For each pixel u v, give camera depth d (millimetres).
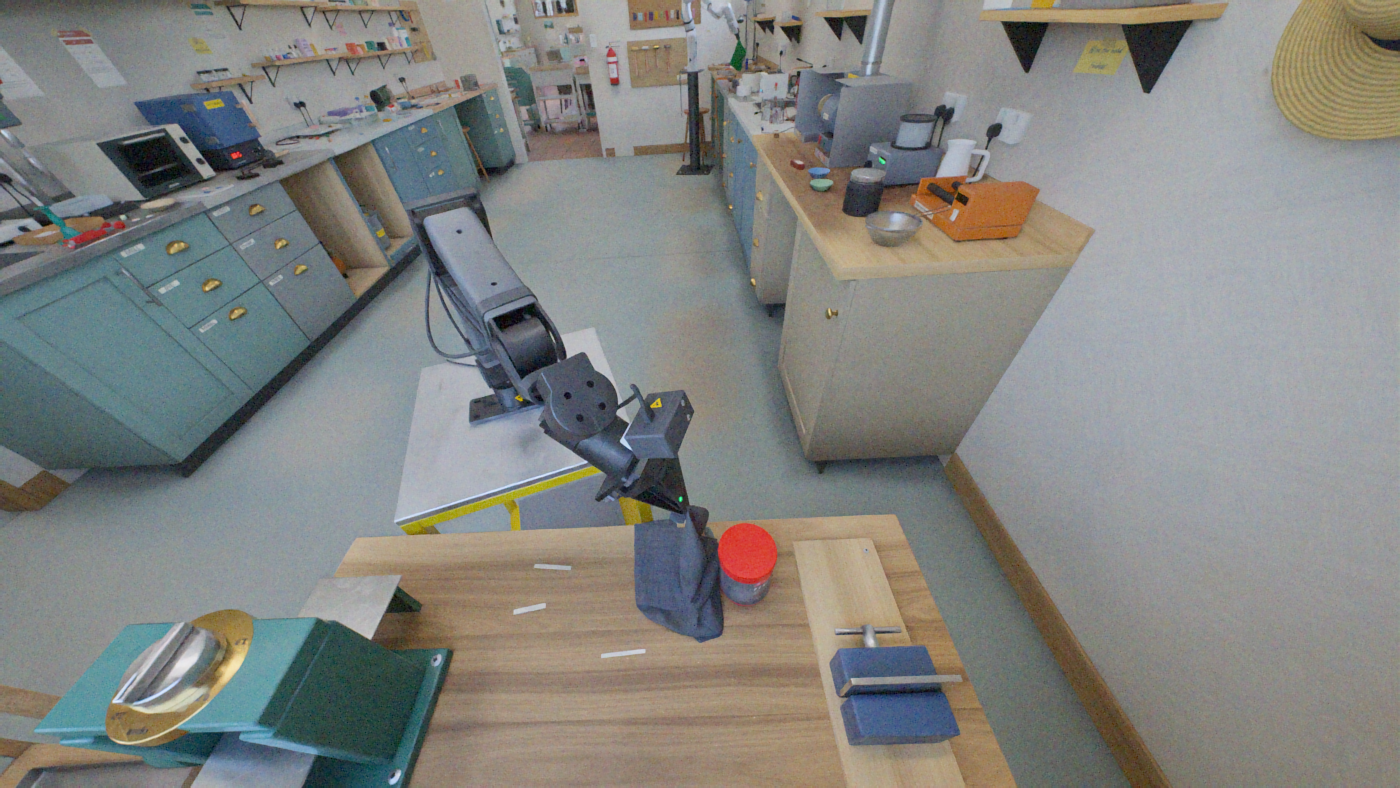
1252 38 718
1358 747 641
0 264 1539
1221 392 784
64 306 1480
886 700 428
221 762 403
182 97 2118
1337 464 647
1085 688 1084
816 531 644
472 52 4911
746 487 1651
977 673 1159
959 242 1129
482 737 481
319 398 2215
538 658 537
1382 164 592
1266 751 747
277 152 2617
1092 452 1044
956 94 1447
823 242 1180
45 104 1854
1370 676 626
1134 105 908
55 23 1897
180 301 1814
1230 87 749
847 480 1648
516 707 500
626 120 5404
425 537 675
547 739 476
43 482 1786
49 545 1639
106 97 2054
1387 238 591
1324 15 597
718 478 1690
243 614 379
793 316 1721
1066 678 1139
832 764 446
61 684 1271
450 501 701
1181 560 863
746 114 2651
